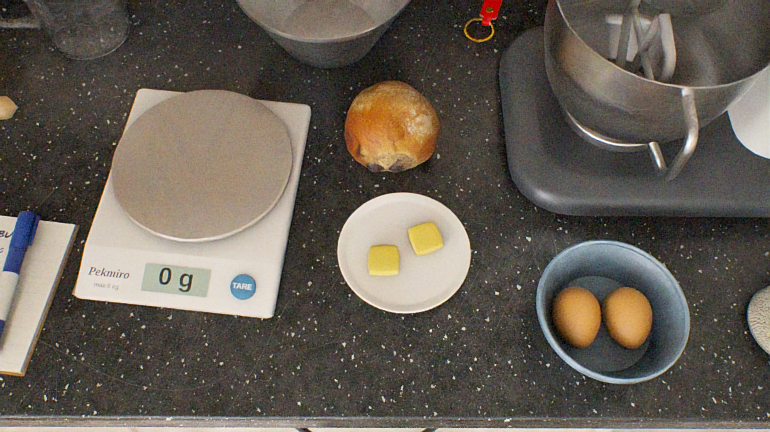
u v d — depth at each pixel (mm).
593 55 585
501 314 675
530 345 661
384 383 641
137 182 695
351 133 729
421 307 662
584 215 713
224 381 638
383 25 718
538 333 667
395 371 646
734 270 703
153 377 638
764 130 710
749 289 694
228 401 630
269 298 660
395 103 713
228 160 709
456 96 799
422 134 718
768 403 641
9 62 807
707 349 664
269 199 689
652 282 665
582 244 662
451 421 631
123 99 786
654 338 656
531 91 753
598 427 655
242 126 730
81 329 658
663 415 633
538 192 704
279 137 724
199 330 660
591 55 587
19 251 668
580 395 640
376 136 710
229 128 728
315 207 726
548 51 650
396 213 712
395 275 680
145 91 762
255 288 659
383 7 823
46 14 843
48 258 684
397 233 702
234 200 688
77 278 670
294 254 700
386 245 685
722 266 705
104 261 669
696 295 690
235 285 658
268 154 714
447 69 817
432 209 715
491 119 785
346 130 738
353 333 663
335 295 680
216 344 654
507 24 853
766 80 702
